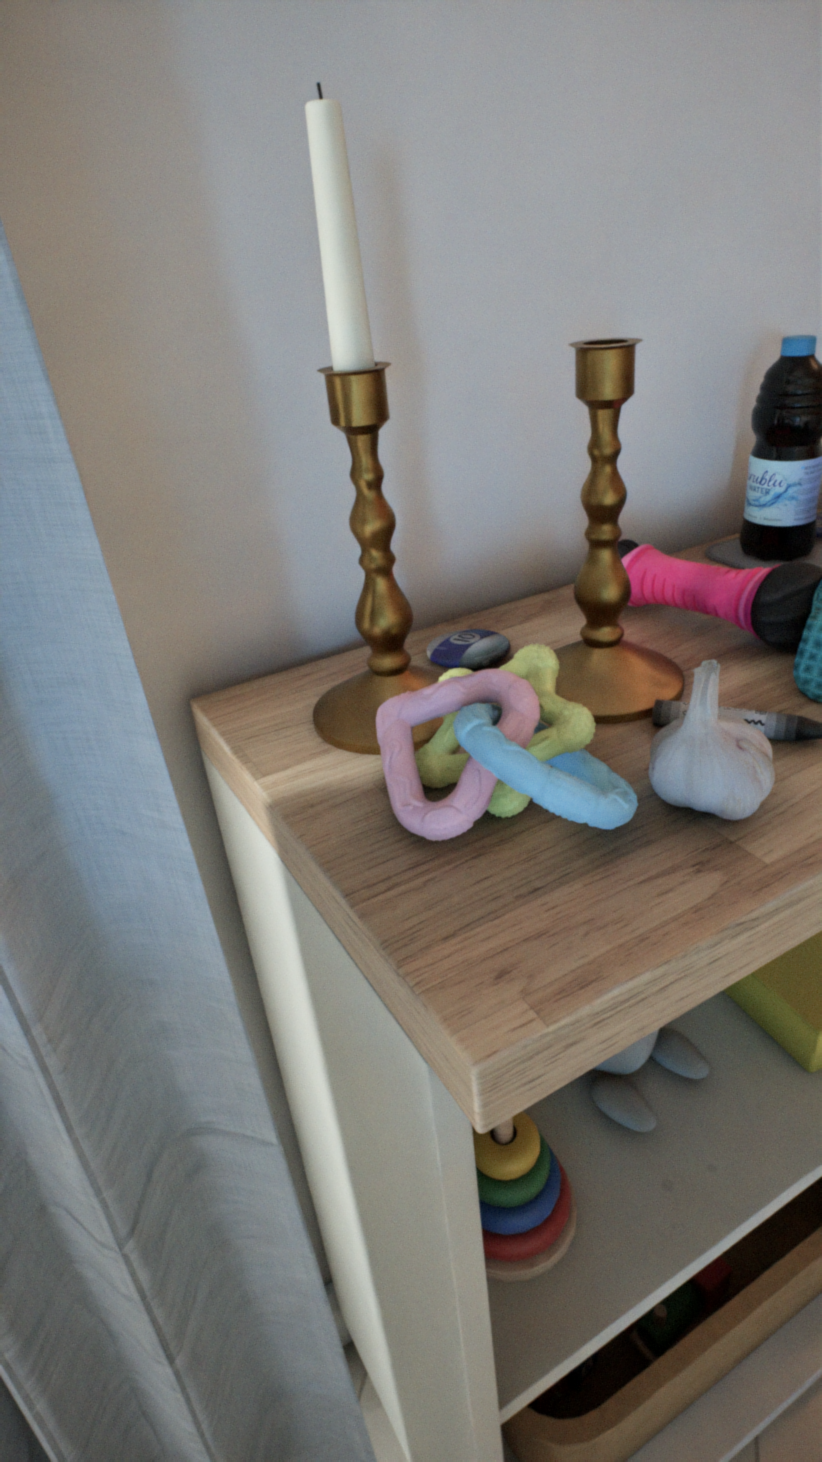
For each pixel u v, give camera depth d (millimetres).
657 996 345
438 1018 323
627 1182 657
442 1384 539
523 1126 604
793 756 458
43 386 320
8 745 400
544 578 708
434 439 609
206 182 478
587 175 592
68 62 428
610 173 600
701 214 651
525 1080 320
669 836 406
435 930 363
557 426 658
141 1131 509
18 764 407
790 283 722
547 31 541
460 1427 531
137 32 437
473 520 651
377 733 443
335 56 487
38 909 416
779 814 415
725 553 728
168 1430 618
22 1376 488
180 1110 535
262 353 528
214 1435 585
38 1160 487
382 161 521
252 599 585
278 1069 767
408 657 512
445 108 528
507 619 647
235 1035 485
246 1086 508
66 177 445
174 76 452
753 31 615
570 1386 830
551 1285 598
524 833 417
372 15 488
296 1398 694
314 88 487
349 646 638
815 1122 689
